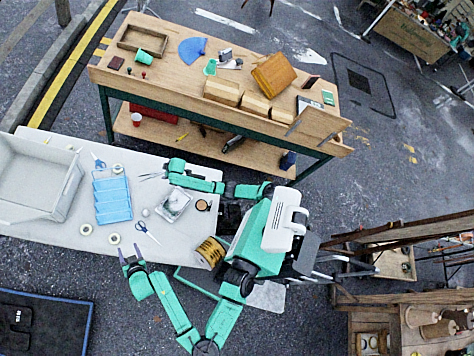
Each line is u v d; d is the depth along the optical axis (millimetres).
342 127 1577
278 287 2183
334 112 2041
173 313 802
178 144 2115
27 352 1331
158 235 1326
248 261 894
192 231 1393
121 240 1256
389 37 4556
